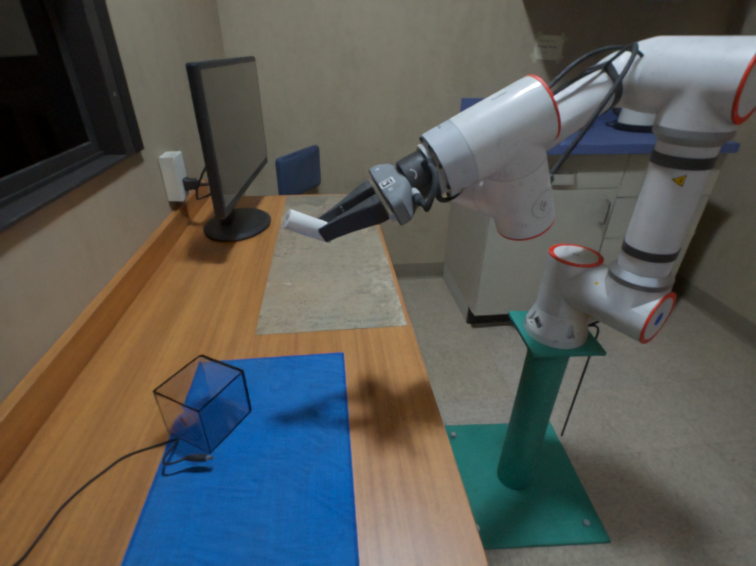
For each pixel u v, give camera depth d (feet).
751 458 4.614
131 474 1.606
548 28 6.167
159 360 2.184
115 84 2.633
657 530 3.902
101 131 2.655
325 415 1.875
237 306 2.646
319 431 1.797
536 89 1.415
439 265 7.995
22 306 1.806
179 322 2.483
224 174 2.914
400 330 2.454
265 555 1.356
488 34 6.105
